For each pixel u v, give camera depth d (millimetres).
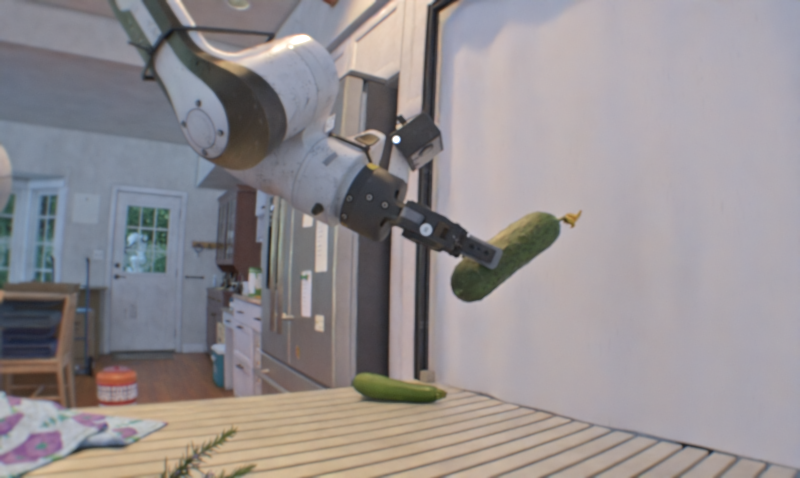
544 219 511
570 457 650
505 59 1052
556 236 515
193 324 5646
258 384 2900
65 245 4684
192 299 5659
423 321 1185
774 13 613
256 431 699
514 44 1035
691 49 724
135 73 3455
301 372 1660
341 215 484
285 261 1849
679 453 644
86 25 2487
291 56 413
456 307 1123
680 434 698
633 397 770
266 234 2106
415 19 1571
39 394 2721
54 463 474
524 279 971
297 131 447
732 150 666
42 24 2315
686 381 701
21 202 4701
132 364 4545
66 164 4709
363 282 1512
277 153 472
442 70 1250
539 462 633
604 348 815
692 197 717
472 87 1140
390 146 1599
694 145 718
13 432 492
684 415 697
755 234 634
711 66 695
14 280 4619
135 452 555
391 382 951
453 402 964
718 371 662
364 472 579
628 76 816
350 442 691
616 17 837
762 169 630
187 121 358
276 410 826
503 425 810
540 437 744
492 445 708
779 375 588
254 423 737
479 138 1115
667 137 753
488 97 1103
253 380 2957
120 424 635
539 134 972
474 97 1134
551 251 930
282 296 1710
